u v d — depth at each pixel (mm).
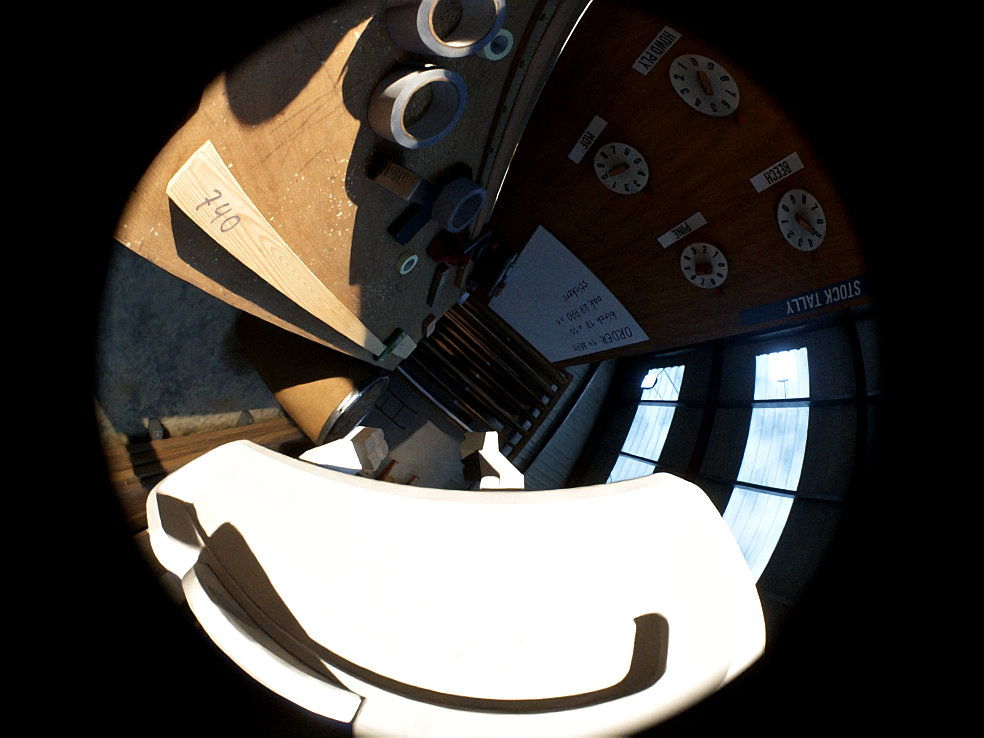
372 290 449
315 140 99
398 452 3704
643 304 545
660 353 4120
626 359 5119
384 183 195
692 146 147
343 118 98
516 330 1285
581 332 873
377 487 54
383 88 86
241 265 129
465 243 620
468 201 394
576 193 413
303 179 127
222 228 69
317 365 845
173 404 363
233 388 902
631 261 468
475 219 534
